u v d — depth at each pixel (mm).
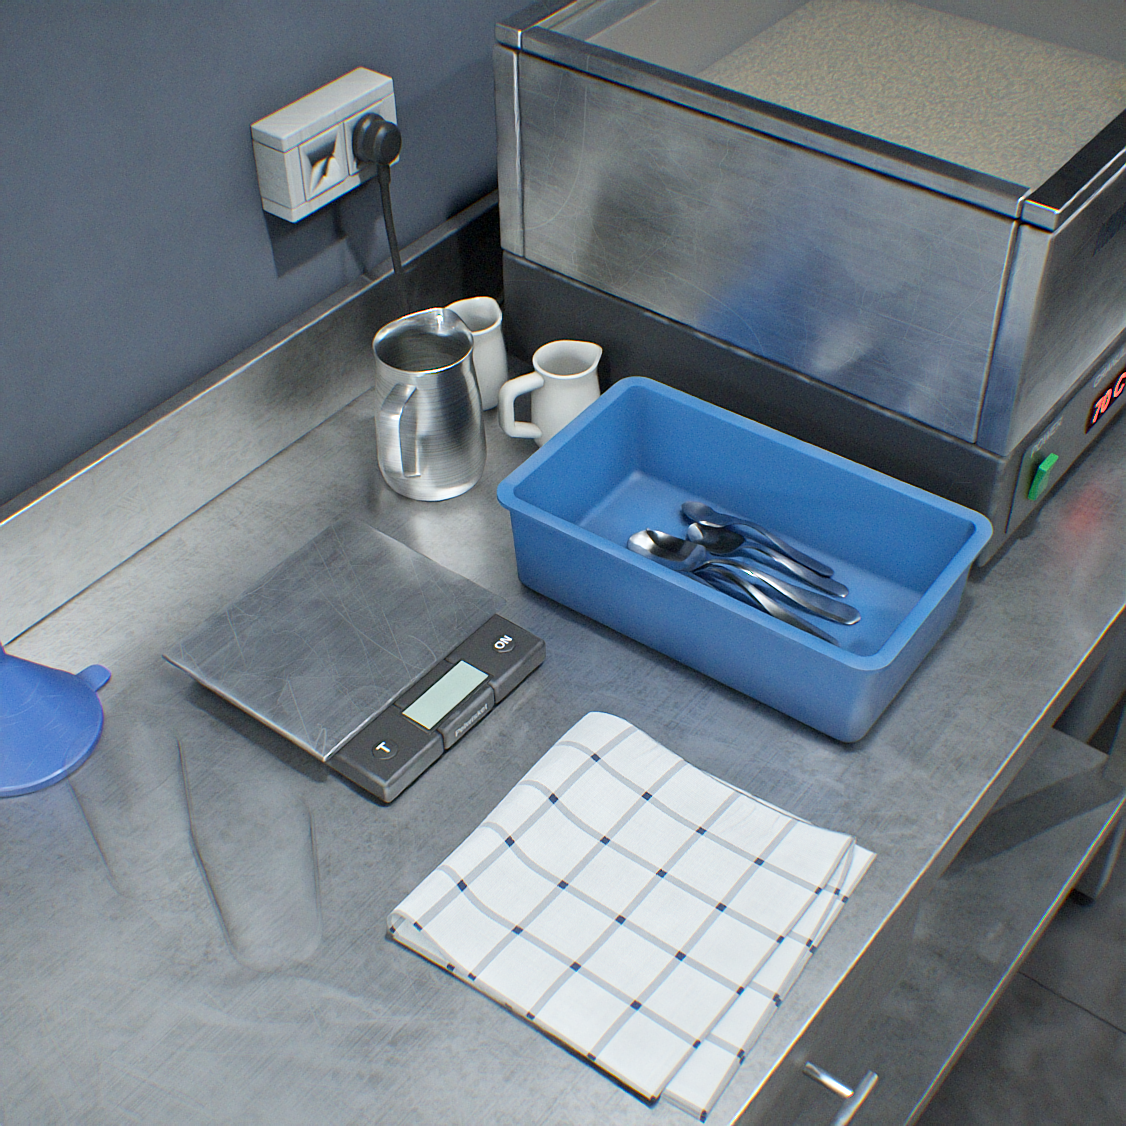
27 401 1163
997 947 1763
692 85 1159
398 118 1357
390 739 1109
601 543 1153
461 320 1293
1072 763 1951
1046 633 1209
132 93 1125
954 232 1084
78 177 1118
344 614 1190
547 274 1352
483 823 1061
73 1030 975
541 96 1248
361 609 1193
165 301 1231
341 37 1265
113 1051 965
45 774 1109
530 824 1063
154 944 1019
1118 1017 1971
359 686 1137
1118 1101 1891
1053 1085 1906
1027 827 1881
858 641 1200
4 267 1099
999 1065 1926
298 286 1343
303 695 1131
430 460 1294
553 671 1187
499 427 1398
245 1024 977
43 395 1173
